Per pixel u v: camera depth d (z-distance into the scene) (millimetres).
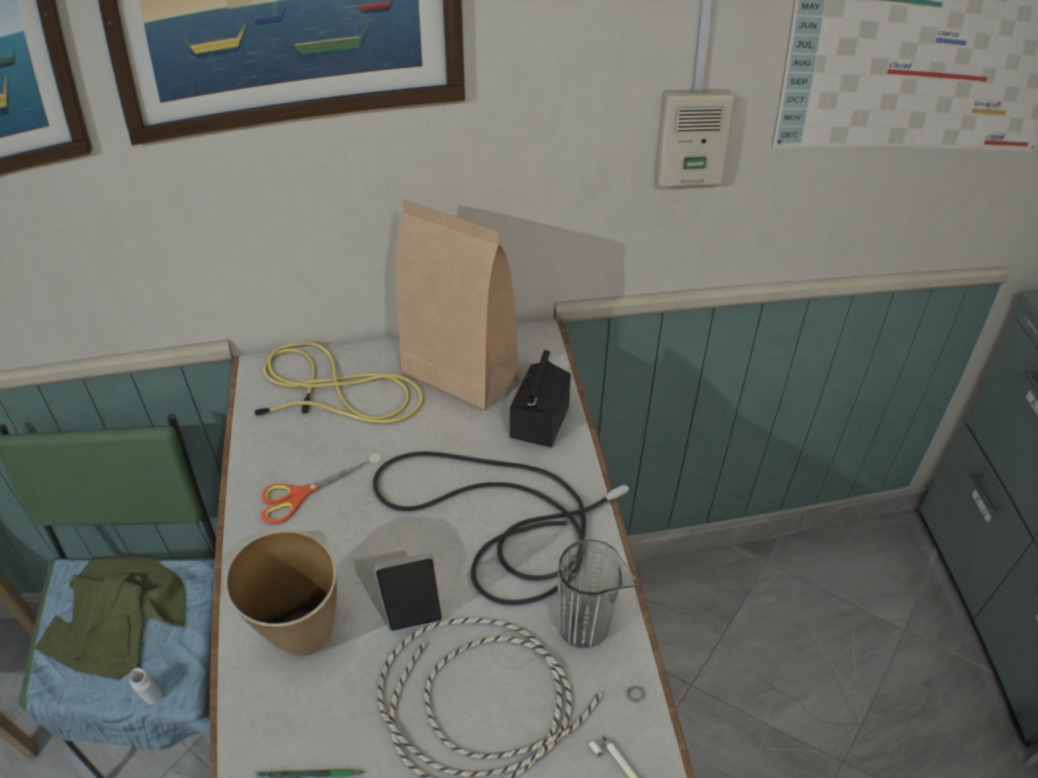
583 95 1335
